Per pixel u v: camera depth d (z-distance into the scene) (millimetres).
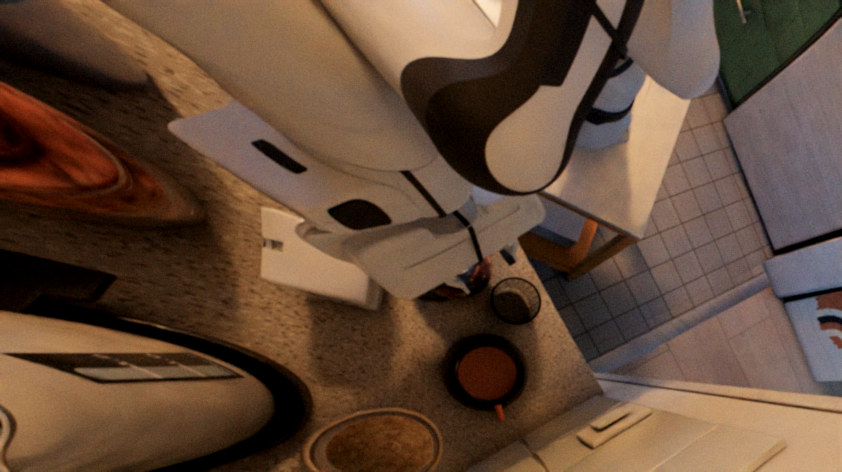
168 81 595
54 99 579
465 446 709
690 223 1827
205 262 594
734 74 1680
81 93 583
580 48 374
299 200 441
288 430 602
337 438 550
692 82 683
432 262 534
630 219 999
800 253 1814
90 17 588
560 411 788
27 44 544
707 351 1917
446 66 359
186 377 523
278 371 595
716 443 415
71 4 587
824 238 1894
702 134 1818
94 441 468
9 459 441
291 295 612
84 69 563
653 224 1743
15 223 572
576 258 1462
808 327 2093
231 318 599
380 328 643
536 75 366
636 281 1726
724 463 372
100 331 545
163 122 592
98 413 464
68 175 512
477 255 565
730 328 1970
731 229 1932
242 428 561
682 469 393
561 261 1438
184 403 508
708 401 561
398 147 430
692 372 1887
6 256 544
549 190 900
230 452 595
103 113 585
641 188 1005
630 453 479
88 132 534
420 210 468
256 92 406
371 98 409
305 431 623
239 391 553
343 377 631
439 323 676
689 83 684
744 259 1980
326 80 395
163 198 545
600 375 1024
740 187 1938
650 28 630
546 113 384
